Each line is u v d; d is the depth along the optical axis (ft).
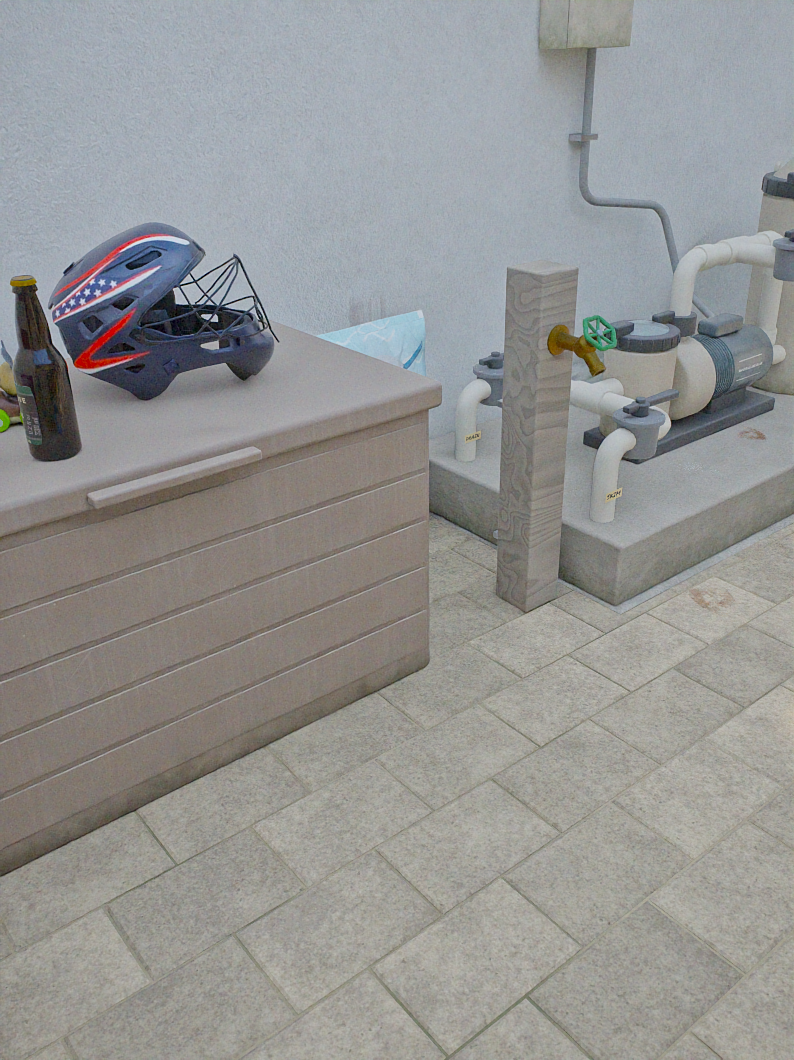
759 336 7.896
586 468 7.189
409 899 4.184
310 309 6.628
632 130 8.028
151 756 4.615
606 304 8.608
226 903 4.180
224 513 4.384
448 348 7.577
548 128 7.428
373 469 4.870
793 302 8.245
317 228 6.436
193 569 4.385
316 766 4.961
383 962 3.900
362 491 4.891
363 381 4.930
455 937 4.001
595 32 6.933
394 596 5.304
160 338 4.475
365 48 6.191
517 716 5.299
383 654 5.415
